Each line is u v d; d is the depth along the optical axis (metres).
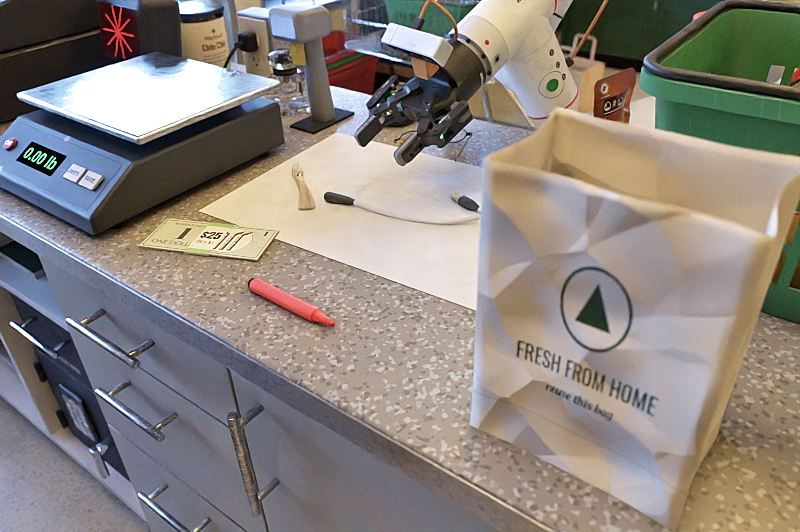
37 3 1.133
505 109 3.541
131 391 0.976
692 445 0.411
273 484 0.784
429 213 0.829
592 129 0.460
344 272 0.728
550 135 0.478
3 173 0.889
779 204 0.372
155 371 0.874
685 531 0.452
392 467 0.608
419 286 0.700
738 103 0.531
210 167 0.897
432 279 0.710
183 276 0.733
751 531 0.451
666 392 0.409
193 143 0.862
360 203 0.839
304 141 1.035
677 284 0.369
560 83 0.887
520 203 0.407
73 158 0.849
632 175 0.459
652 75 0.569
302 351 0.621
